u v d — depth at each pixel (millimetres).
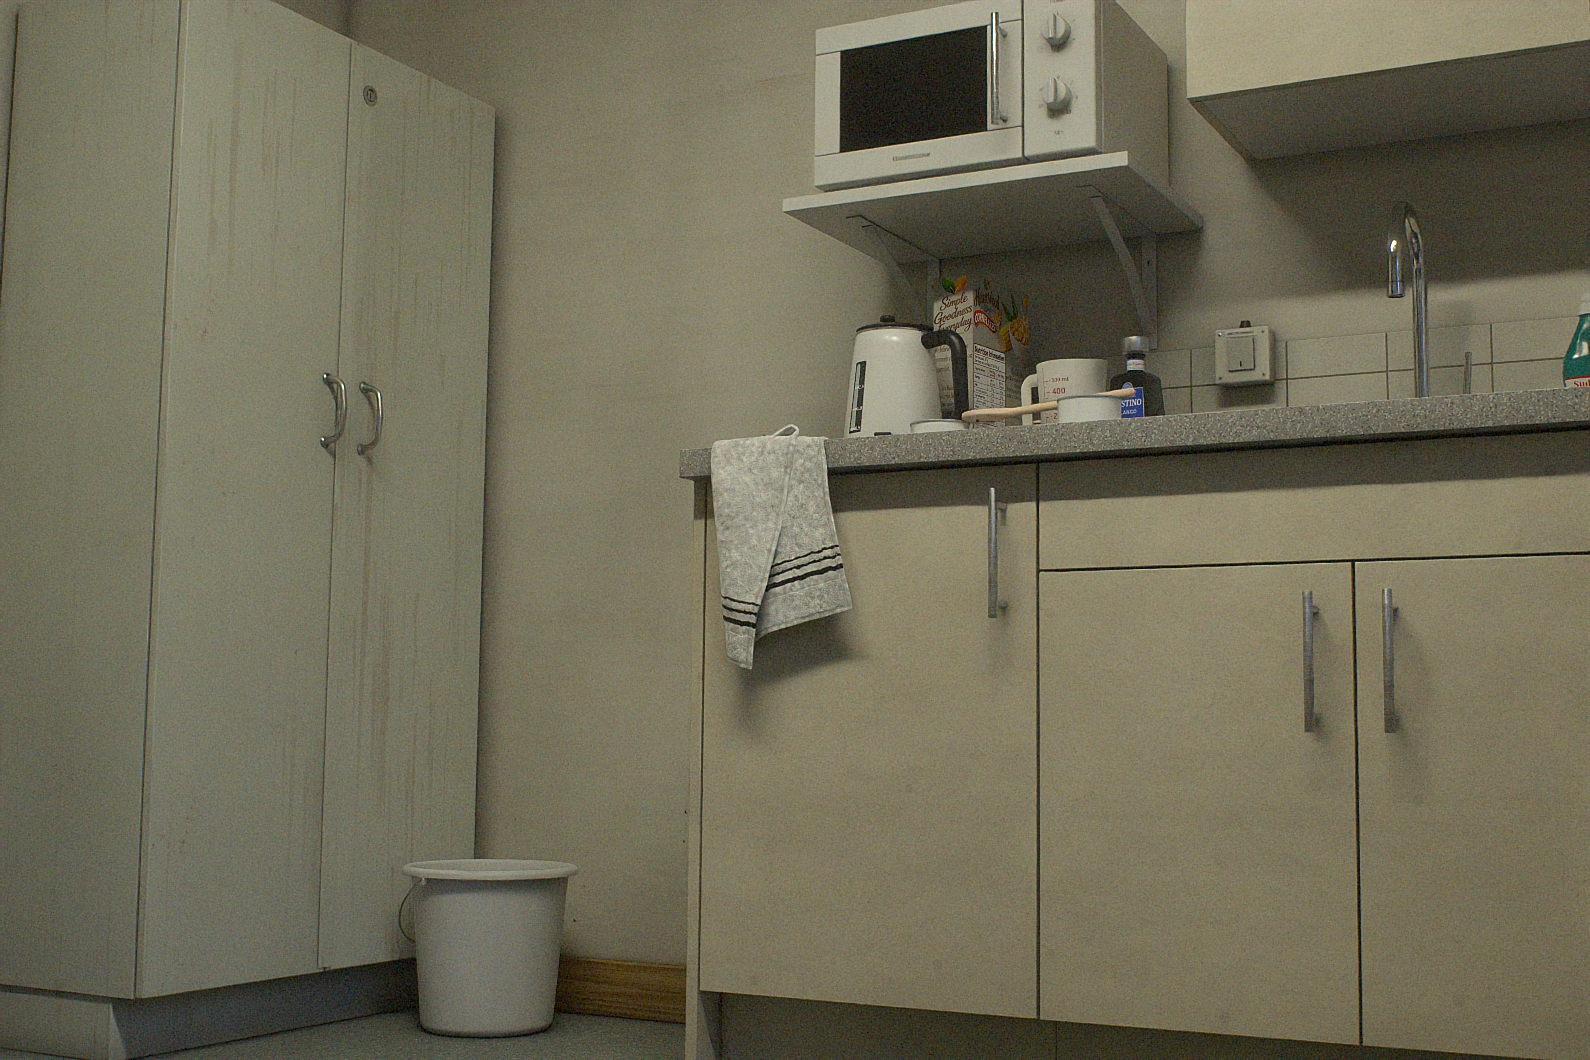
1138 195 2823
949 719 2486
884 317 2898
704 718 2662
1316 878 2243
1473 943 2152
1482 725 2171
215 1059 2884
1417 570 2222
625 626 3453
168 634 2883
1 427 3077
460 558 3523
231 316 3027
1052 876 2399
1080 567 2421
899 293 3254
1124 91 2836
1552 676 2140
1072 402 2470
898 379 2821
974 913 2443
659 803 3382
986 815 2449
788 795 2588
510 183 3678
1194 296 3004
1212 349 2977
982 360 2949
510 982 3126
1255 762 2291
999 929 2425
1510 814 2147
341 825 3208
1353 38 2588
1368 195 2888
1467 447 2209
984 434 2458
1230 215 2989
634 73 3564
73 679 2940
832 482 2602
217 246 3005
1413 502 2232
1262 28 2651
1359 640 2246
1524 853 2136
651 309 3493
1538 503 2165
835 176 2907
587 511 3517
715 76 3476
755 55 3439
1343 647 2254
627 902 3394
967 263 3198
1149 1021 2321
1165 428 2344
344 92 3286
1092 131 2714
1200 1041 2354
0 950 2961
